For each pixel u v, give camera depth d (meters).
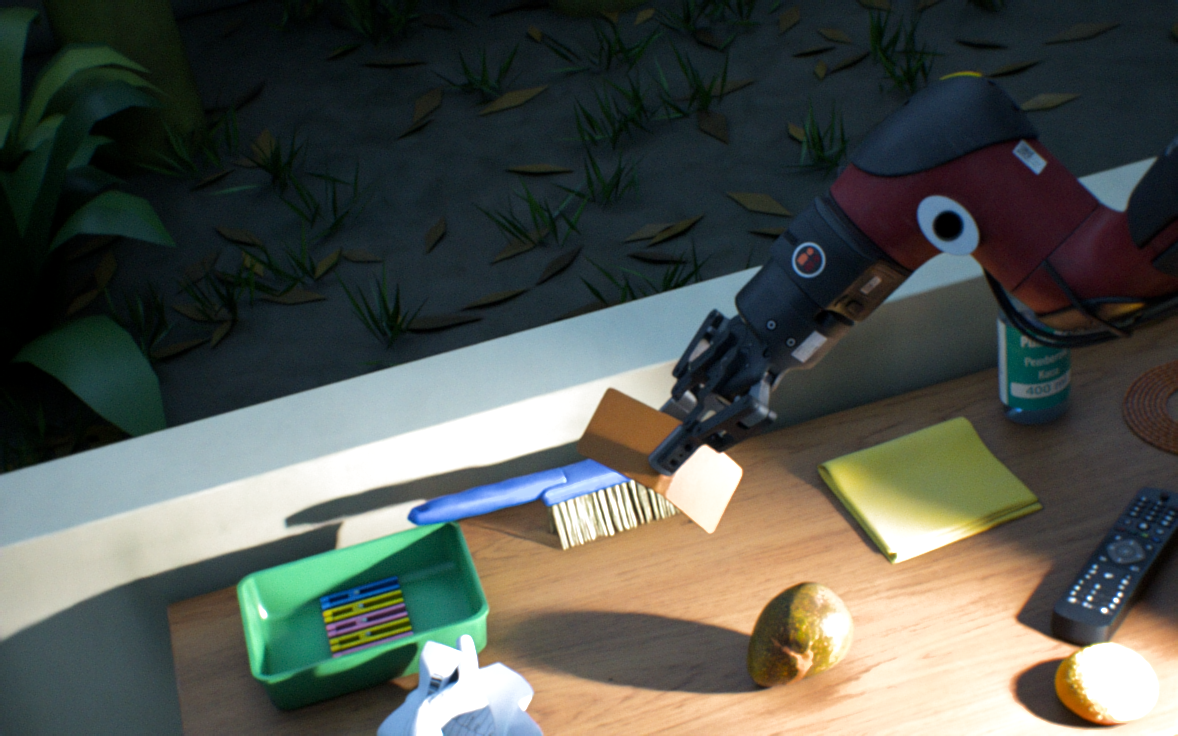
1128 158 3.501
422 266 3.573
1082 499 1.688
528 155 3.873
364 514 1.789
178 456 1.782
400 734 1.498
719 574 1.681
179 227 3.849
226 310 3.551
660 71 3.954
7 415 3.369
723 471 1.418
